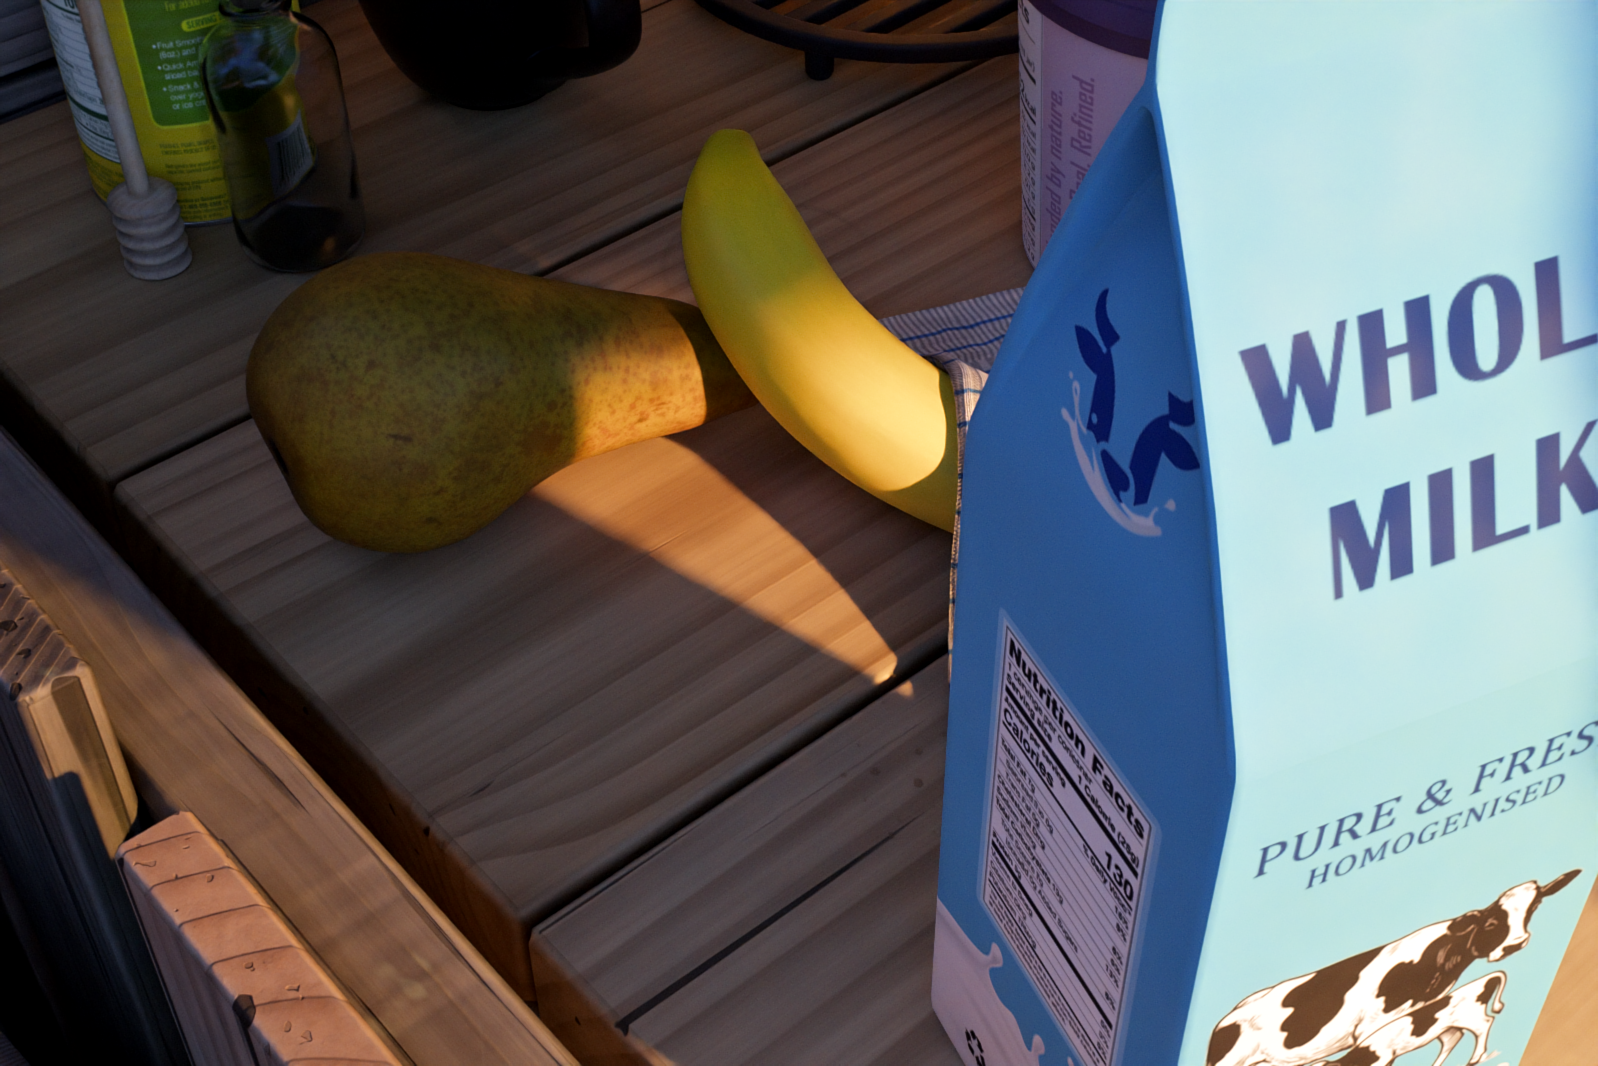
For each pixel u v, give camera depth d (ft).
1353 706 0.919
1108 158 0.857
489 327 1.657
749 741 1.624
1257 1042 1.081
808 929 1.494
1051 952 1.184
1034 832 1.155
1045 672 1.074
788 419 1.736
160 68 2.016
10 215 2.163
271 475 1.860
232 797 1.378
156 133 2.065
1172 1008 1.045
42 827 1.437
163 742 1.414
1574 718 0.997
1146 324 0.902
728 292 1.736
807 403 1.710
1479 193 0.864
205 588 1.765
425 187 2.191
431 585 1.755
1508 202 0.871
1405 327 0.867
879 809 1.573
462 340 1.640
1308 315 0.849
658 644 1.702
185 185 2.108
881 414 1.691
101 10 1.900
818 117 2.281
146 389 1.951
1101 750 1.035
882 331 1.726
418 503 1.668
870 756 1.611
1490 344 0.885
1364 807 0.968
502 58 2.189
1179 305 0.878
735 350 1.746
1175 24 0.789
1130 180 0.876
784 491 1.836
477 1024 1.247
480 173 2.209
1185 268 0.824
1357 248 0.850
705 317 1.780
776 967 1.470
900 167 2.207
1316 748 0.920
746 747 1.620
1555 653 0.955
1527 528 0.924
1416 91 0.844
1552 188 0.877
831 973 1.466
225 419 1.925
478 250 2.107
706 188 1.773
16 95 2.314
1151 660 0.953
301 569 1.771
